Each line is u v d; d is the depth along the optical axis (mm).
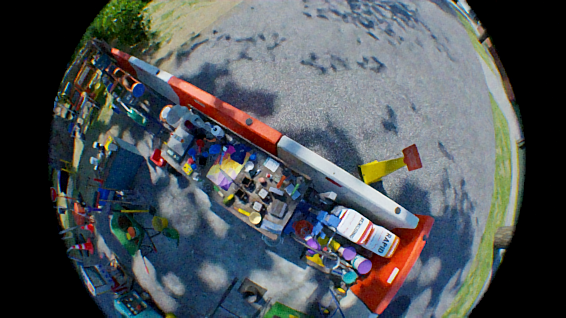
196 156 1914
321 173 2015
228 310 2120
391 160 1899
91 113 2832
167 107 2439
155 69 2334
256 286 2352
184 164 1895
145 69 2359
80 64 2757
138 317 1367
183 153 1861
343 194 2235
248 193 1825
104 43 2224
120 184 2331
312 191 2667
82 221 2195
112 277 1963
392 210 1851
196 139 1957
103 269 1621
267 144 2203
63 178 2313
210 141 1930
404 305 2157
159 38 3552
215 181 1851
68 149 2627
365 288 2059
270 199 1816
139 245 2032
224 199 1766
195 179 1841
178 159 1866
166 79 2265
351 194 2045
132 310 1422
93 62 2671
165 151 1930
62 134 2228
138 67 2458
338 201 2463
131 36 2938
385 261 2109
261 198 1818
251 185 1801
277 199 1816
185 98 2485
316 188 2505
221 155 1911
